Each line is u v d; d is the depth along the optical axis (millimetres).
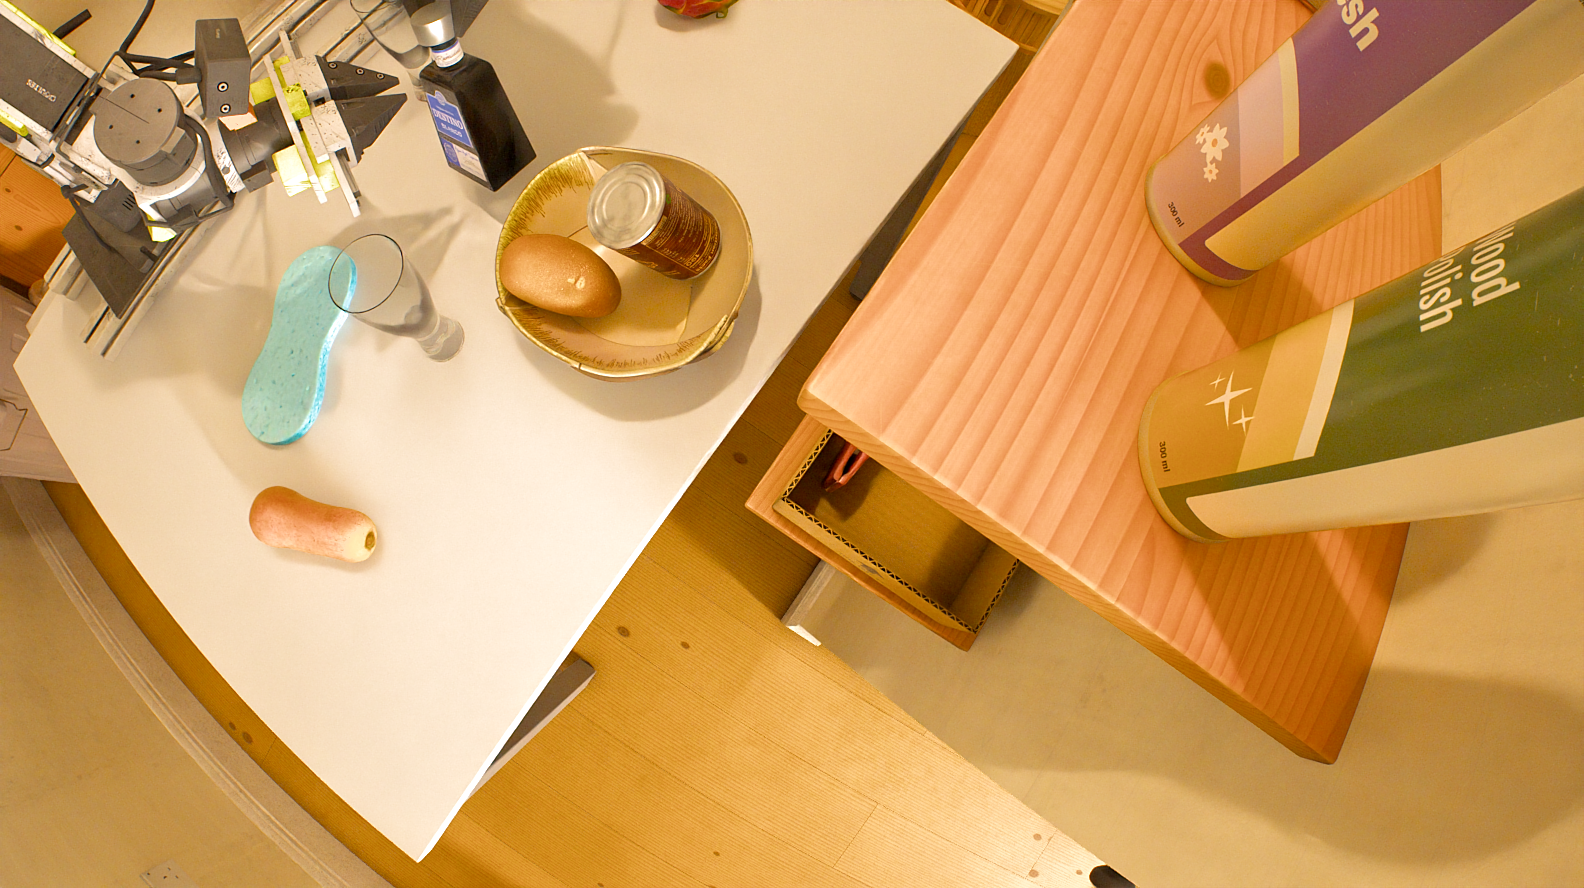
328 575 498
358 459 524
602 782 1231
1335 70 100
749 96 652
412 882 1113
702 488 1394
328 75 381
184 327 523
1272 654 151
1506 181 172
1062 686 331
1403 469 82
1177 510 149
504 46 636
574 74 636
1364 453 89
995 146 175
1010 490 152
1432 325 73
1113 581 150
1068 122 181
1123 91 189
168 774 876
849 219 631
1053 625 385
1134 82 191
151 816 755
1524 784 85
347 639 488
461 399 548
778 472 490
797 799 1270
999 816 1304
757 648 1334
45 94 237
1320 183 120
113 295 473
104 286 473
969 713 409
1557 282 50
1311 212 129
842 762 1299
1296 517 114
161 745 922
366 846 1116
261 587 484
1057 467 155
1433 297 74
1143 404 162
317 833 1077
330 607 492
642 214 464
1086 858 1298
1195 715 223
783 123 649
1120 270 171
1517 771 88
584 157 546
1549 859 68
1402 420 80
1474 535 139
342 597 495
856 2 705
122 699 921
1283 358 111
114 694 910
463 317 564
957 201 168
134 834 689
